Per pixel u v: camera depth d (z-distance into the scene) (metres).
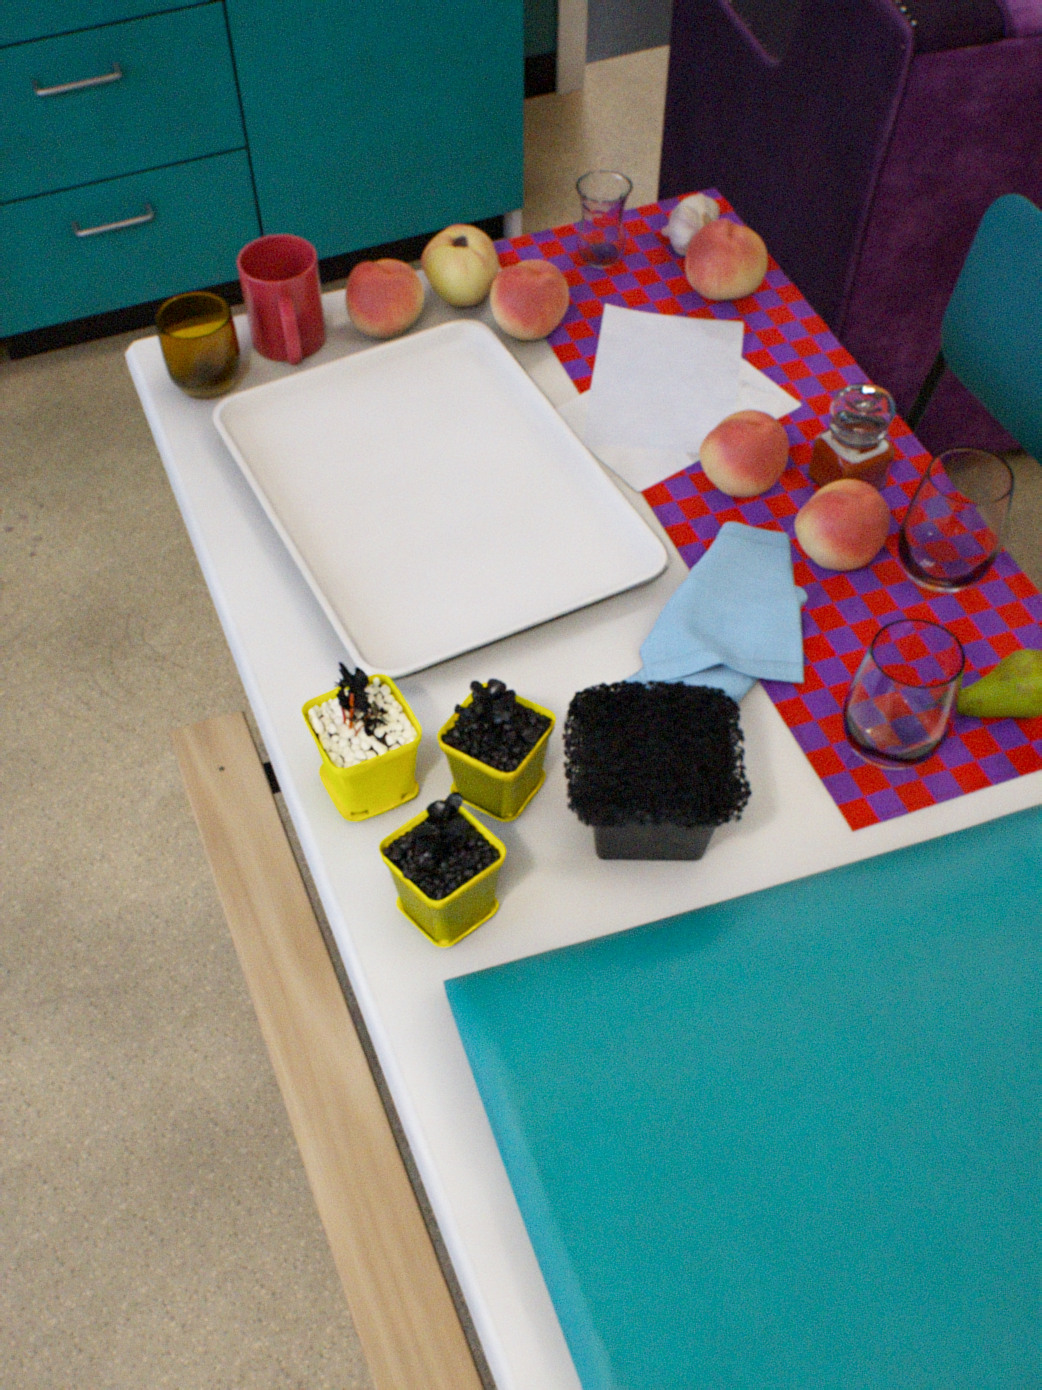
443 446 1.483
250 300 1.521
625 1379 0.950
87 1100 1.908
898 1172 1.028
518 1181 1.026
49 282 2.579
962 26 1.709
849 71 1.854
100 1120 1.892
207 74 2.388
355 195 2.645
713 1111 1.057
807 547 1.344
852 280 1.986
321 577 1.387
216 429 1.515
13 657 2.341
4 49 2.256
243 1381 1.703
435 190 2.691
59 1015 1.979
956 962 1.108
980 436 2.303
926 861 1.158
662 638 1.311
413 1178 1.832
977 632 1.321
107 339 2.779
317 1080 1.474
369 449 1.485
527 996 1.091
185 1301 1.757
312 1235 1.796
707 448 1.392
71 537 2.487
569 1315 0.975
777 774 1.244
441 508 1.433
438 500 1.440
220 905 2.066
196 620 2.370
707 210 1.616
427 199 2.700
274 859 1.625
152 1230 1.808
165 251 2.607
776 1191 1.024
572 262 1.645
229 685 2.291
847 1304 0.976
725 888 1.183
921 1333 0.962
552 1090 1.055
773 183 2.155
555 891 1.188
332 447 1.488
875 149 1.828
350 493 1.450
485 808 1.229
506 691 1.141
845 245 1.958
